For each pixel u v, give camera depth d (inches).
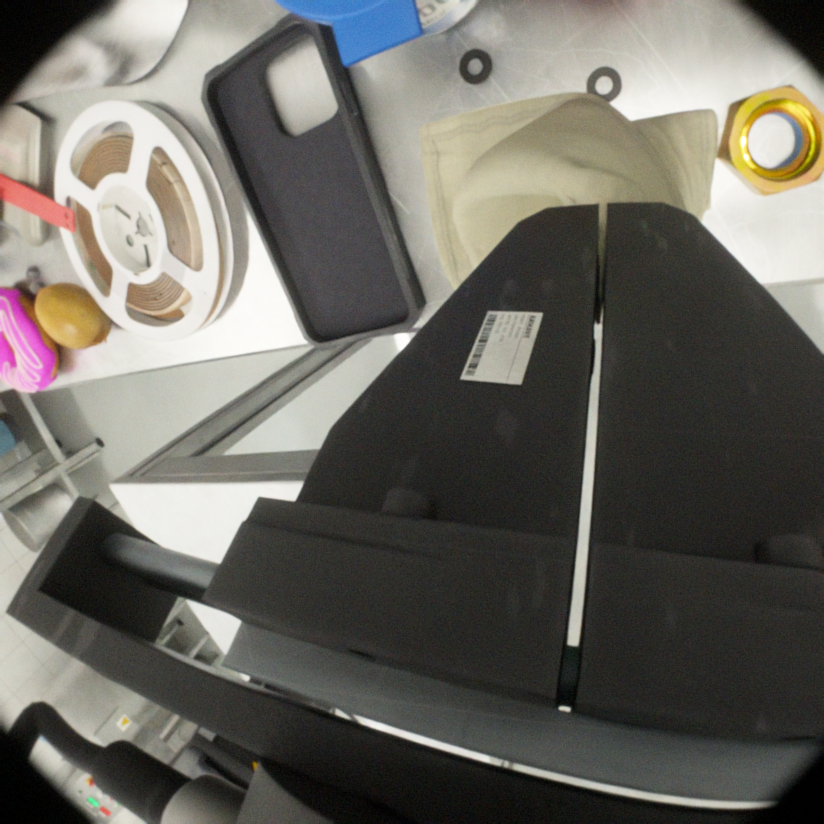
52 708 2.28
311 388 58.20
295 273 9.95
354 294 9.70
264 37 7.25
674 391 2.10
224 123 8.65
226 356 12.24
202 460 17.45
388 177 8.37
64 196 10.88
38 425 74.65
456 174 7.88
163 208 9.99
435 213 8.34
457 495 2.04
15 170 10.97
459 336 2.73
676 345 2.27
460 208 6.22
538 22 6.33
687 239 2.80
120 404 76.53
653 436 1.98
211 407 67.37
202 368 63.98
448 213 8.26
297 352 56.17
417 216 8.54
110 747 1.99
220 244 10.34
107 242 11.17
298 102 8.23
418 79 7.35
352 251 9.21
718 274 2.54
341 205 8.79
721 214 6.72
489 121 7.27
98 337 12.49
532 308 2.72
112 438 83.17
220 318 11.60
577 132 4.58
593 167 3.92
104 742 78.02
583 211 3.28
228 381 63.26
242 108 8.43
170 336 11.84
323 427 60.79
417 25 4.73
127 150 9.57
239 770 13.17
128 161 9.71
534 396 2.29
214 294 10.58
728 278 2.50
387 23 4.81
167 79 8.87
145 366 13.72
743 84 5.74
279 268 9.74
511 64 6.76
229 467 16.00
